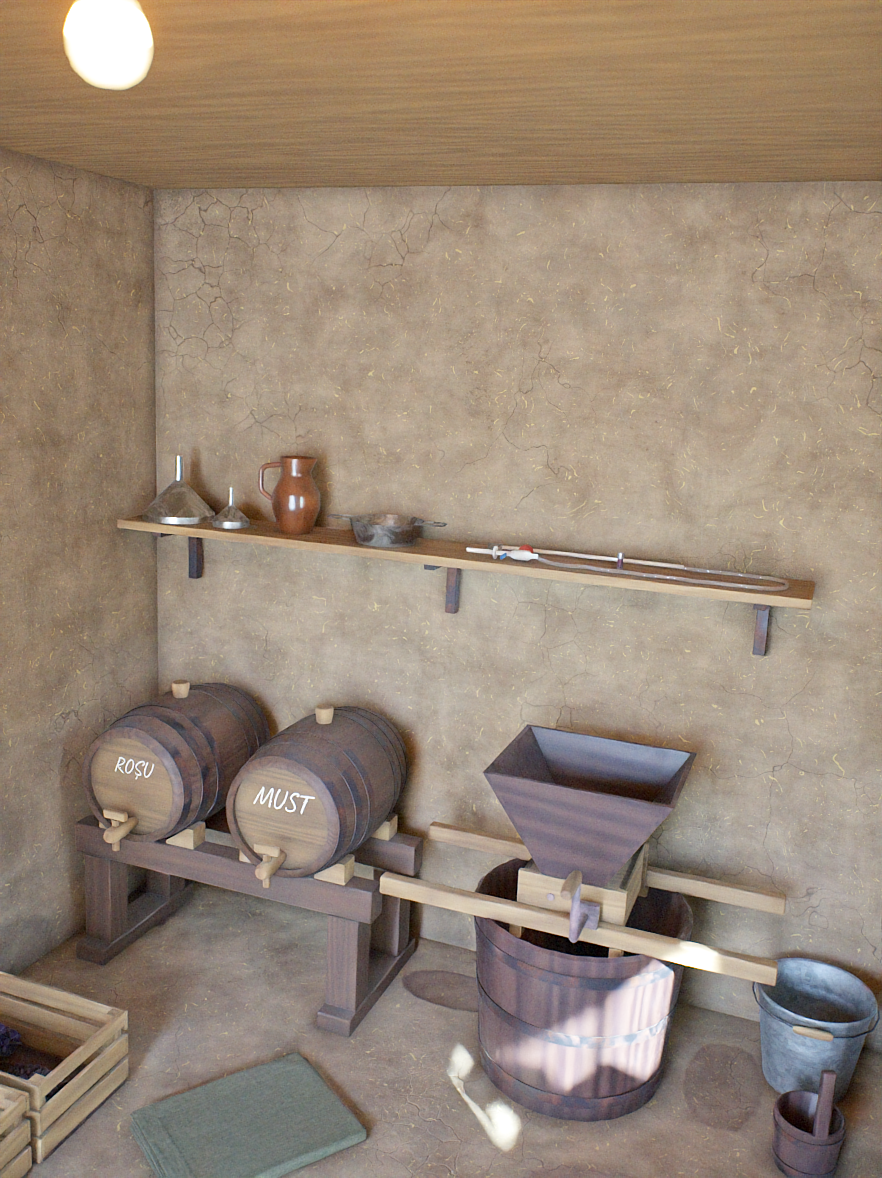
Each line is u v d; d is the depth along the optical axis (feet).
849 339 8.278
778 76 5.340
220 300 10.185
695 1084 8.667
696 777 9.351
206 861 9.436
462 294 9.323
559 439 9.244
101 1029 7.973
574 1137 8.007
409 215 9.368
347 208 9.565
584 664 9.535
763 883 9.304
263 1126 7.830
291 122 6.954
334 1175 7.524
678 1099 8.479
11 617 9.116
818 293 8.298
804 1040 8.306
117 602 10.459
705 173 8.042
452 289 9.348
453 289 9.344
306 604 10.450
